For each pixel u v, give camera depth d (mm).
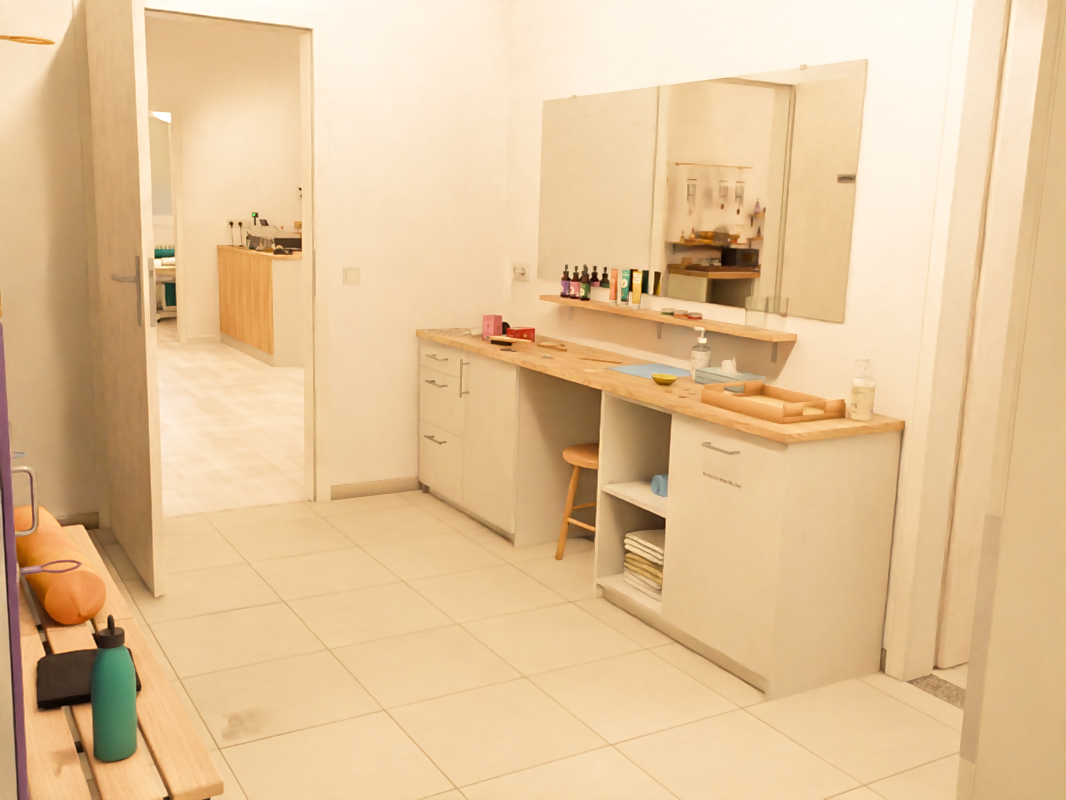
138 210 3479
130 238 3630
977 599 866
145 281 3494
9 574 1571
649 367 4034
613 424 3741
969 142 2967
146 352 3535
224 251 9800
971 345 3158
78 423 4342
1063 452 782
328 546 4310
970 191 3005
